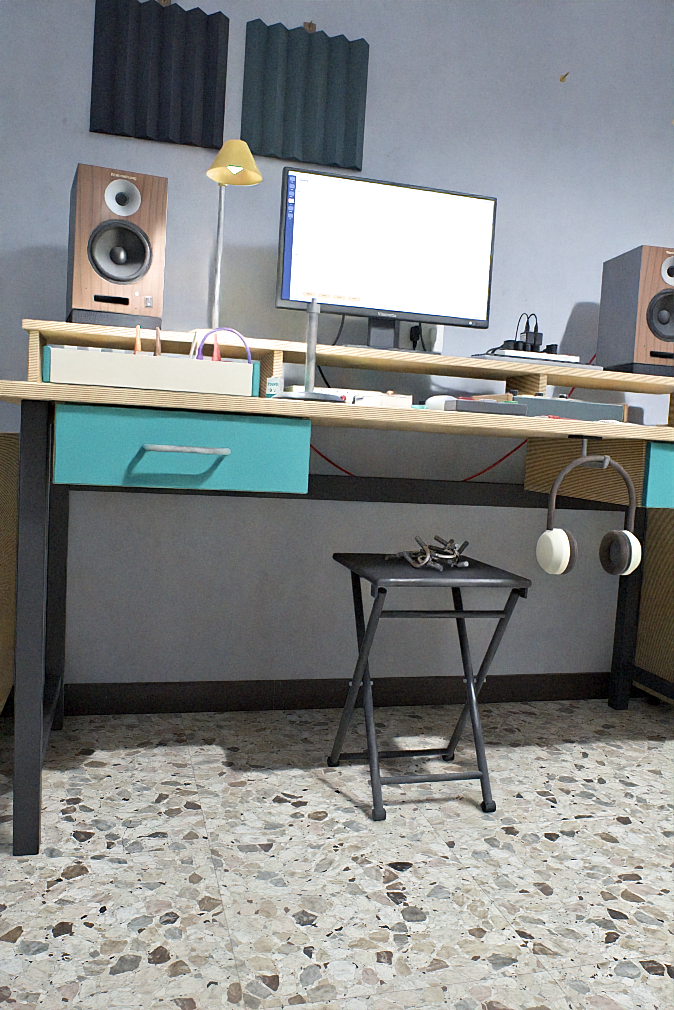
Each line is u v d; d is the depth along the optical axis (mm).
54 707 1621
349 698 1585
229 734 1857
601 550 1474
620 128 2154
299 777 1642
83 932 1086
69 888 1190
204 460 1249
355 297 1791
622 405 1559
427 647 2148
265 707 2035
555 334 2160
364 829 1434
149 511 1927
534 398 1496
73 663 1914
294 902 1192
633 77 2150
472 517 2147
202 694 1990
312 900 1200
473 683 1625
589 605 2266
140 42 1813
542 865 1340
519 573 2199
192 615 1978
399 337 2040
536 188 2107
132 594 1935
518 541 2189
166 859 1291
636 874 1324
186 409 1269
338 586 2068
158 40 1816
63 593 1788
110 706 1934
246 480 1269
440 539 1603
